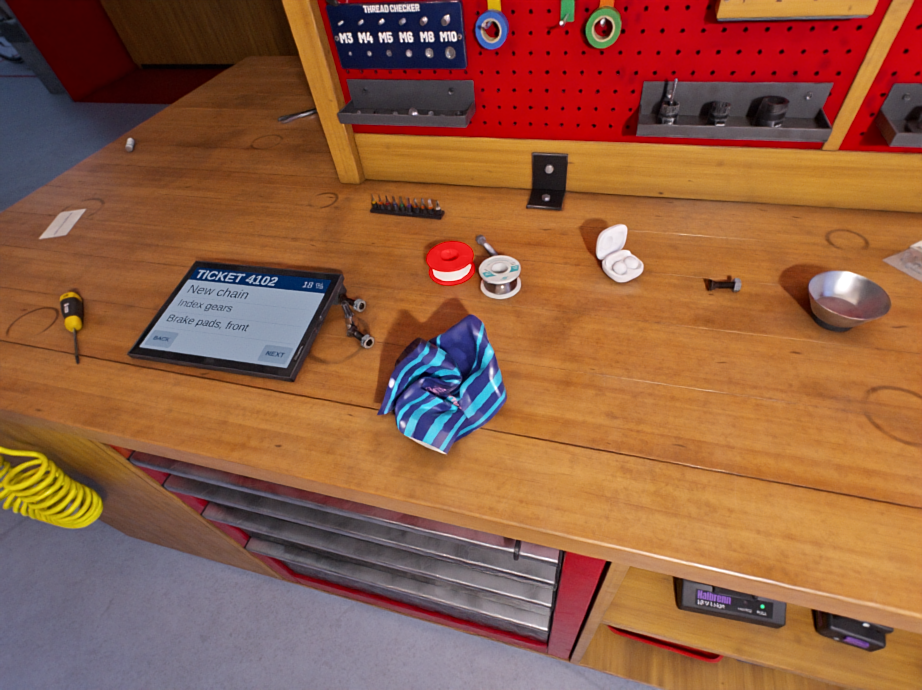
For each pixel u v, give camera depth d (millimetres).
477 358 541
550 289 668
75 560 1361
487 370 522
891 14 557
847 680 676
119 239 852
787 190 735
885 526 424
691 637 726
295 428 548
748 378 541
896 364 537
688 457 483
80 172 1050
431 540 637
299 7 698
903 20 558
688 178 760
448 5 655
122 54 4306
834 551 414
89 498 816
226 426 558
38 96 4168
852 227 703
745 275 654
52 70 3805
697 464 478
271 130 1115
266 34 3887
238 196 919
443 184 884
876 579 397
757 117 639
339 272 734
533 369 576
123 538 1393
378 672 1119
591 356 582
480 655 1125
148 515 1006
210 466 561
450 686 1090
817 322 583
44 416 592
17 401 612
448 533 558
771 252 681
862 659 691
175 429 561
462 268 672
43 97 4138
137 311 713
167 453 566
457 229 784
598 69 681
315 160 993
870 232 692
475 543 549
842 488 449
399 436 529
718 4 568
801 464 468
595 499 462
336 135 841
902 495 441
